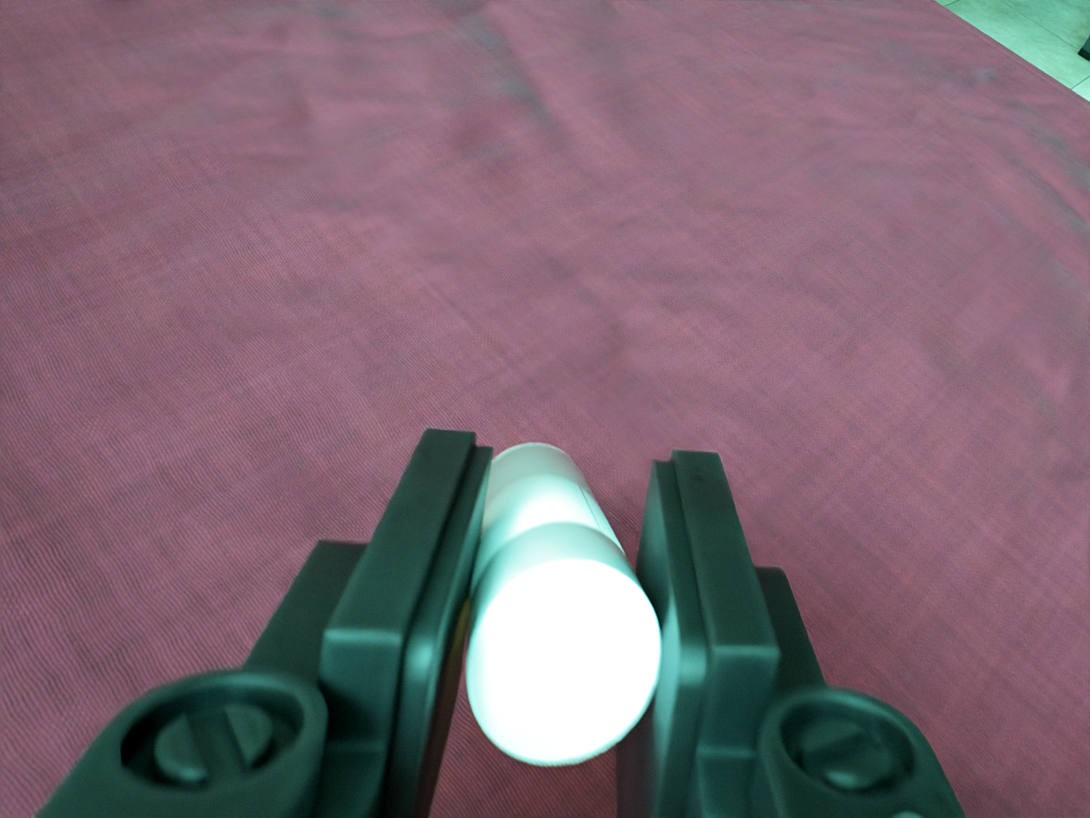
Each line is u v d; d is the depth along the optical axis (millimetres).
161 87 254
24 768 141
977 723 191
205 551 171
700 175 297
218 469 182
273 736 58
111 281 206
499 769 159
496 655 74
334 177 249
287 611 76
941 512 227
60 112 237
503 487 114
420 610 68
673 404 227
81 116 238
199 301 209
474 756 159
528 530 89
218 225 226
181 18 278
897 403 250
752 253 277
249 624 164
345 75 281
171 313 205
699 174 297
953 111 378
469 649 74
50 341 191
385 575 69
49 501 169
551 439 210
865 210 310
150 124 243
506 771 159
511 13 334
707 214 284
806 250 285
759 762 62
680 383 233
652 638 78
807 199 305
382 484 190
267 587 169
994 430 253
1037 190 352
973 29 443
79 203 219
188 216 225
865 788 60
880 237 301
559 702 75
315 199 241
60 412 181
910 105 371
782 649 82
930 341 272
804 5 408
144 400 188
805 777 59
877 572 210
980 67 415
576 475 122
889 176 329
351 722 62
